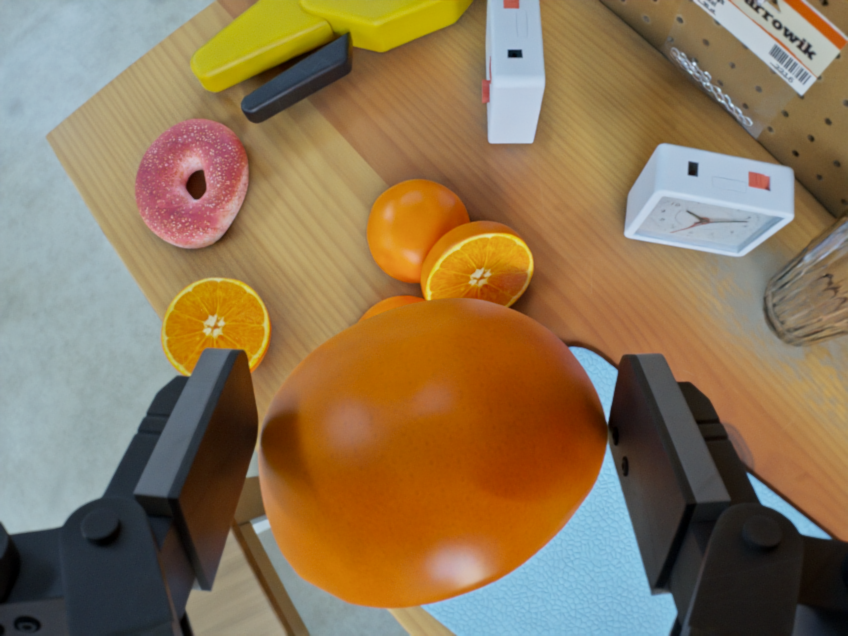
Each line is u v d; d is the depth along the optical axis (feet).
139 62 1.641
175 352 1.270
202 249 1.468
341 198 1.497
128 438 3.854
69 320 4.108
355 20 1.500
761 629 0.199
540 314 1.399
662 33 1.549
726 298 1.394
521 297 1.412
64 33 4.879
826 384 1.325
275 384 1.367
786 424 1.302
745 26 0.945
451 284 1.295
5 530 0.225
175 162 1.454
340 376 0.358
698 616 0.207
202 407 0.311
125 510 0.244
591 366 1.347
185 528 0.266
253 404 0.383
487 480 0.309
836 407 1.307
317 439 0.332
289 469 0.340
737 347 1.360
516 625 1.186
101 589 0.208
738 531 0.241
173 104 1.594
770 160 1.498
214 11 1.683
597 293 1.410
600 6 1.647
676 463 0.283
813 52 0.863
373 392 0.338
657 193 1.184
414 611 1.212
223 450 0.322
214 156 1.451
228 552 1.440
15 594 0.215
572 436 0.344
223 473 0.320
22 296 4.170
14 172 4.485
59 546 0.223
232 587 1.413
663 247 1.438
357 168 1.519
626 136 1.526
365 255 1.452
